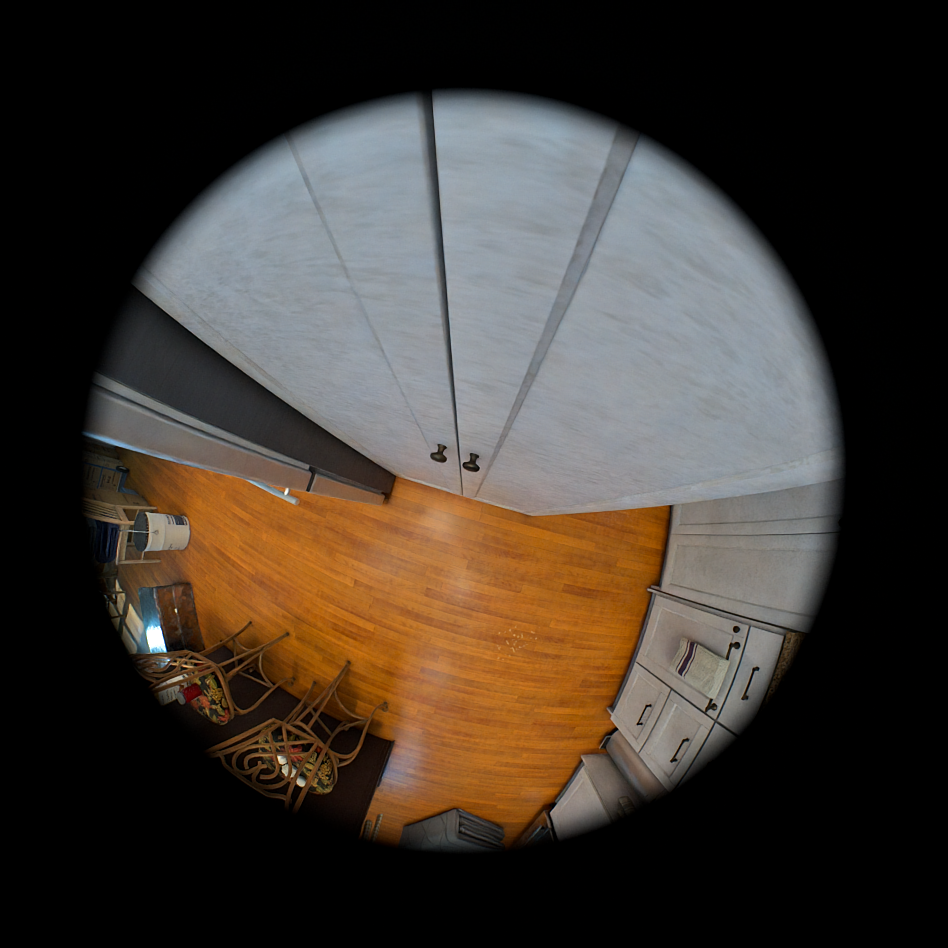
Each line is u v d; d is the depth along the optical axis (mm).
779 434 88
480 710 1001
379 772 678
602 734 904
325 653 1079
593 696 992
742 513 672
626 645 1066
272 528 1256
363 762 715
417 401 247
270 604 1139
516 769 863
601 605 1139
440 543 1242
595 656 1063
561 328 110
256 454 380
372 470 975
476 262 81
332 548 1233
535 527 1255
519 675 1055
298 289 117
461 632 1126
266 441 398
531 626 1127
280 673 1023
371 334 159
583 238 59
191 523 1251
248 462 363
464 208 58
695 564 870
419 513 1280
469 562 1217
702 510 927
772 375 62
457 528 1260
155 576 1118
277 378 295
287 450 467
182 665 449
